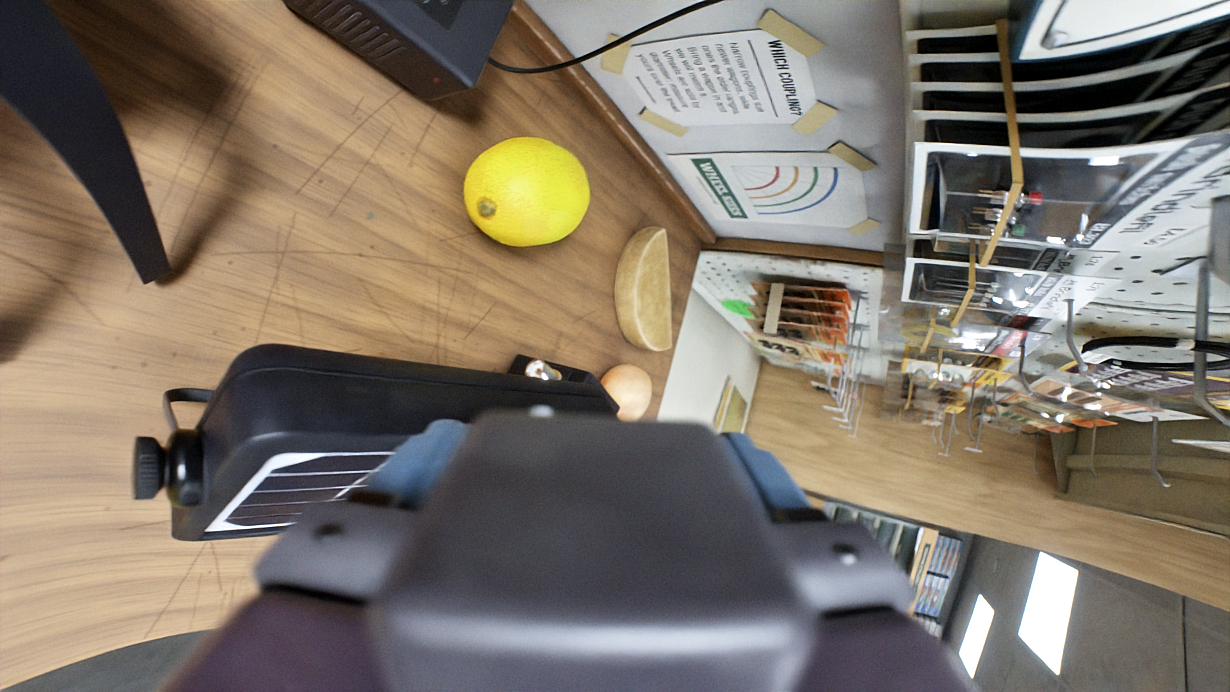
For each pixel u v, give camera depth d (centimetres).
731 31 27.9
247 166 19.5
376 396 13.8
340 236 24.6
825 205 46.8
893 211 43.2
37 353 13.9
